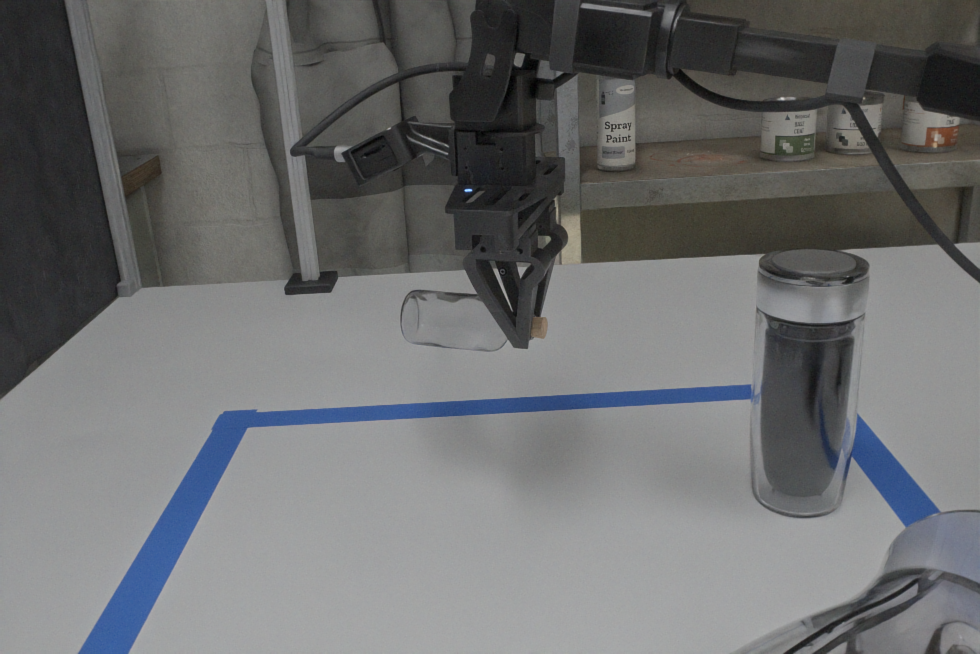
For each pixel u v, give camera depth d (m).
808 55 0.487
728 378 0.863
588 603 0.565
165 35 1.719
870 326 0.965
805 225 1.895
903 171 1.506
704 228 1.890
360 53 1.613
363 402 0.859
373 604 0.575
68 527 0.680
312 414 0.839
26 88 1.013
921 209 0.495
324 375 0.924
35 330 1.009
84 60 1.125
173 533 0.665
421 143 0.594
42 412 0.878
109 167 1.167
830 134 1.606
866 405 0.794
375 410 0.840
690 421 0.785
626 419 0.796
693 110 1.804
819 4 1.742
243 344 1.020
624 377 0.879
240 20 1.715
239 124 1.782
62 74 1.089
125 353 1.014
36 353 1.011
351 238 1.762
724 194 1.509
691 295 1.089
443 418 0.817
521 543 0.629
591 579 0.587
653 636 0.533
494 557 0.616
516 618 0.555
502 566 0.606
